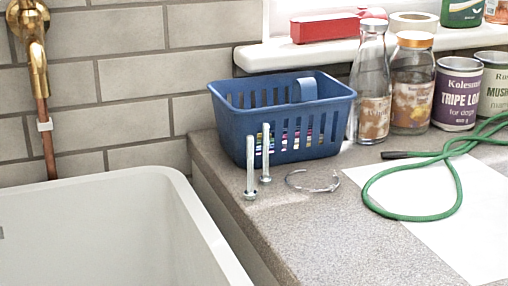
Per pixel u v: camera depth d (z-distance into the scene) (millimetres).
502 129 1033
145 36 938
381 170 885
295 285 646
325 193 820
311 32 991
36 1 858
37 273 937
